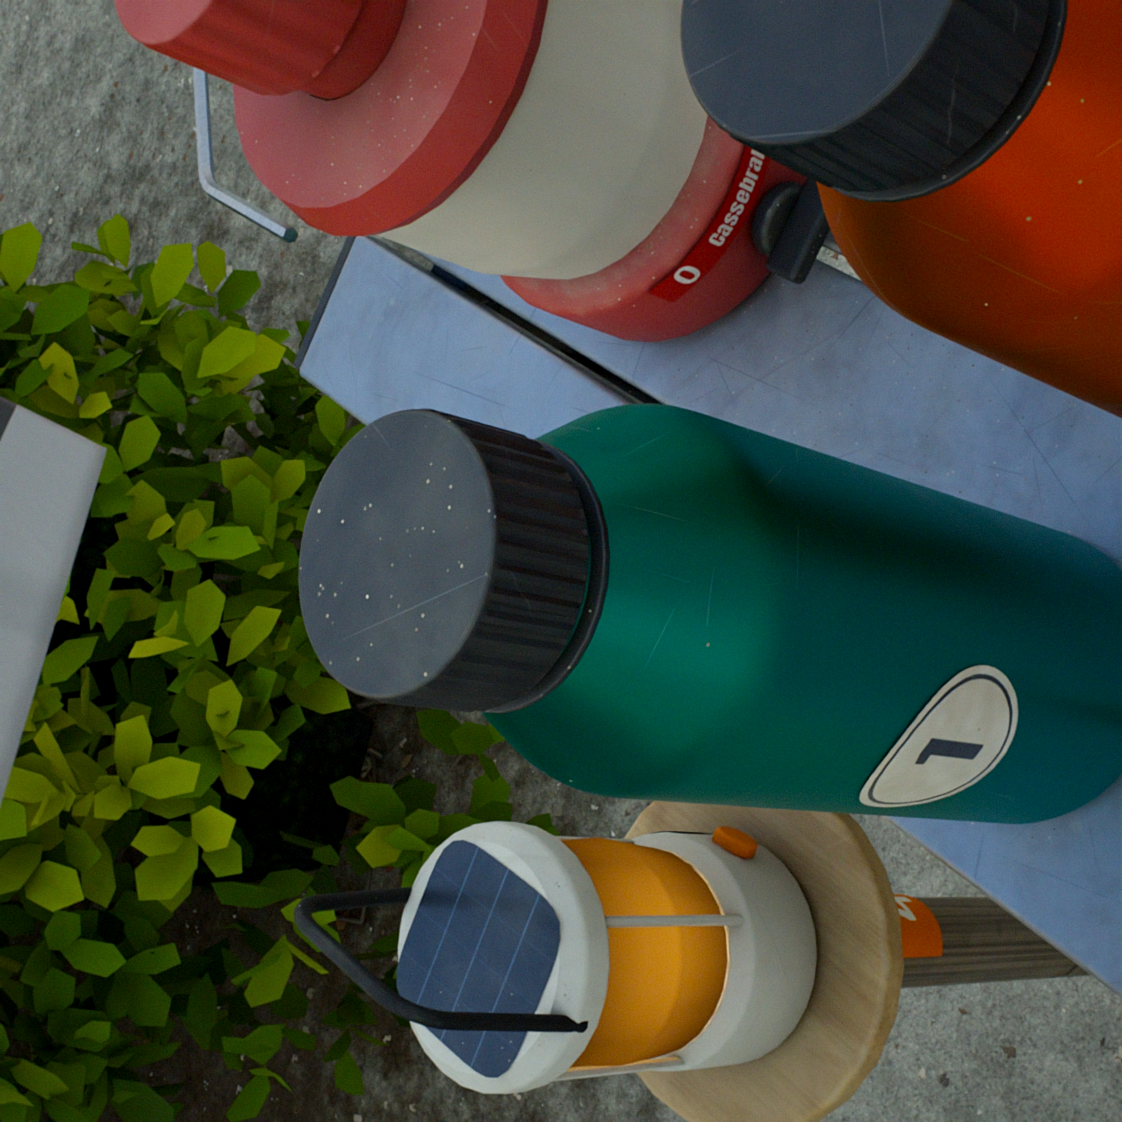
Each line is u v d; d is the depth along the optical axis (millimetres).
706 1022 645
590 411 547
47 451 52
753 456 307
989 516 378
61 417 1404
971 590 344
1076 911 415
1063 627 371
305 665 1328
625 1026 607
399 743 1519
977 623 344
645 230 474
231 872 1257
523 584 269
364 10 411
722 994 645
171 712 1282
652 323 505
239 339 1356
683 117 458
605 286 489
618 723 295
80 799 1264
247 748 1260
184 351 1417
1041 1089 1174
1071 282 260
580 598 279
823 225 473
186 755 1256
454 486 271
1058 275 259
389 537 280
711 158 468
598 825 1475
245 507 1339
